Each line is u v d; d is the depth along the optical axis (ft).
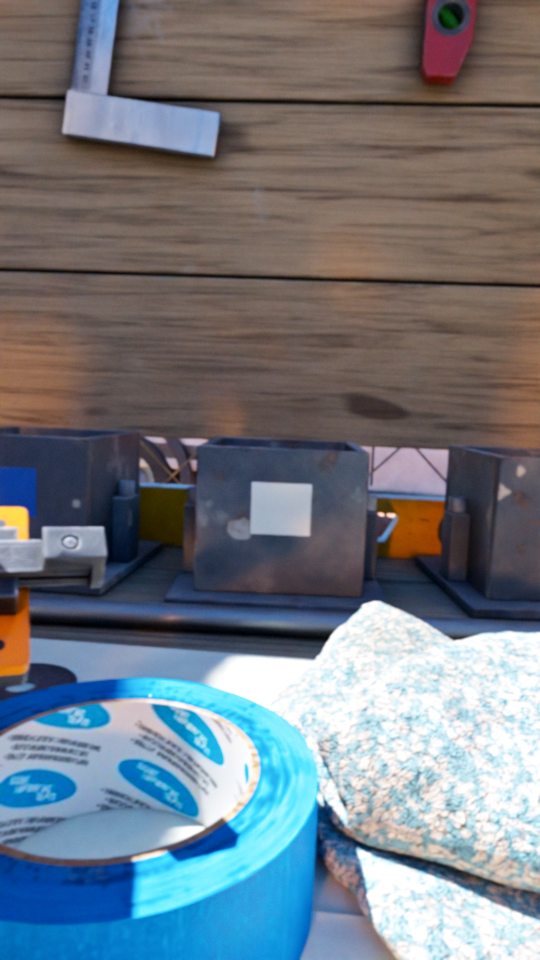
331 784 0.687
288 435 2.056
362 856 0.613
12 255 2.040
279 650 1.236
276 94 1.933
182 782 0.727
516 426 2.012
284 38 1.913
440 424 2.024
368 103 1.940
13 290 2.051
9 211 2.024
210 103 1.952
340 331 2.008
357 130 1.936
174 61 1.939
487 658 0.789
